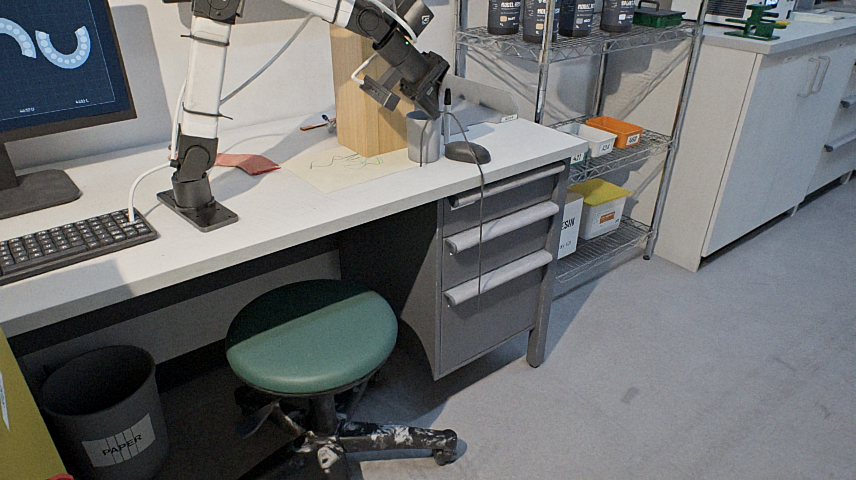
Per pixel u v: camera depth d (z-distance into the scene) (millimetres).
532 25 1546
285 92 1526
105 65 1106
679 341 1878
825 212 2727
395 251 1449
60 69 1060
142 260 898
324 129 1467
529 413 1598
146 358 1397
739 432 1544
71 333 1366
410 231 1359
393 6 1021
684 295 2110
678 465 1448
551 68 2126
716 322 1969
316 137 1412
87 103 1110
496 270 1452
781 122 2129
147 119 1344
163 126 1372
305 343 1133
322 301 1257
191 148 970
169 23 1292
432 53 1128
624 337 1894
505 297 1527
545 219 1497
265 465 1285
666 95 2126
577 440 1516
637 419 1582
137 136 1345
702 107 2029
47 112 1072
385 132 1292
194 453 1470
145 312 1460
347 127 1316
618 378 1723
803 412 1609
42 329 1322
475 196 1243
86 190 1127
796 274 2243
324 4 962
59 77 1064
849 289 2153
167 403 1621
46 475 607
